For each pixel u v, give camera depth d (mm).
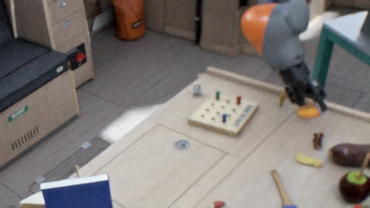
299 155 1281
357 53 1554
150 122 1552
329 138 1325
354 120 1360
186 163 1365
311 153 1294
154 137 1488
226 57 3063
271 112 1464
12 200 2422
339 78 2648
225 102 1514
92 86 3128
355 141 1295
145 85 3004
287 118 1432
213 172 1315
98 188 1082
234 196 1231
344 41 1606
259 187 1238
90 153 2587
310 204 1162
